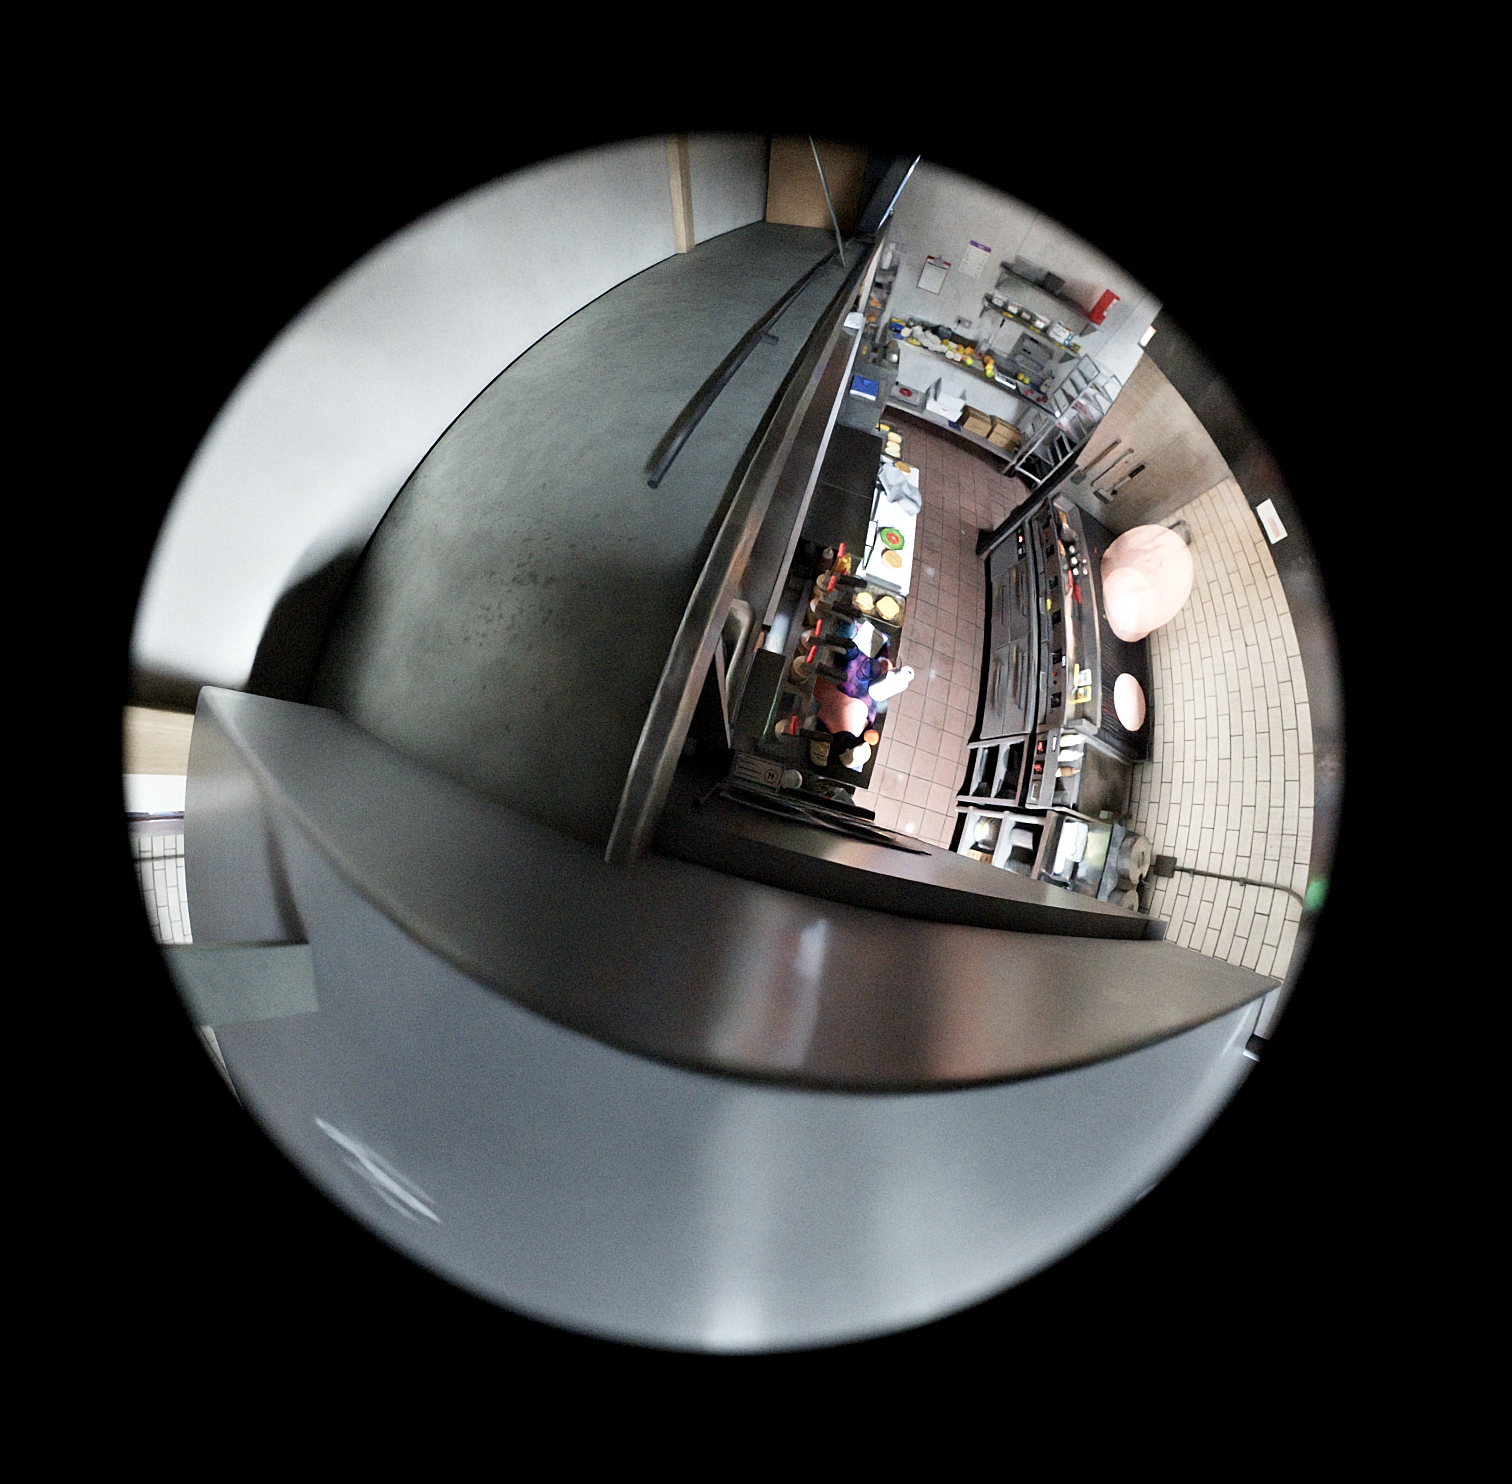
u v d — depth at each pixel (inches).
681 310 6.71
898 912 5.99
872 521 46.59
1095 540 50.12
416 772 4.42
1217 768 26.88
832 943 3.88
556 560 5.40
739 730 24.42
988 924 5.92
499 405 6.11
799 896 5.63
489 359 5.64
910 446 94.59
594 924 2.78
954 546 89.37
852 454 47.08
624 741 5.06
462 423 6.07
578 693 5.14
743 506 5.09
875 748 46.37
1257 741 19.23
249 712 2.36
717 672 7.56
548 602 5.31
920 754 82.23
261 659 3.60
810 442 23.71
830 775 45.96
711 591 4.90
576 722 5.09
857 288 7.59
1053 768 48.72
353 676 5.19
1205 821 27.57
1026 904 5.95
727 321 6.55
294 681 4.68
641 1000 1.97
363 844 2.01
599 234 4.53
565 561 5.40
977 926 5.92
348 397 2.86
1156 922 5.65
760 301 6.84
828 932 4.23
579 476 5.64
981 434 86.37
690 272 7.42
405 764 4.49
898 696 83.80
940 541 89.44
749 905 4.58
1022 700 62.91
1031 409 72.43
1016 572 69.83
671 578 5.34
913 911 5.99
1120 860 35.54
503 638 5.24
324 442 3.01
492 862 3.05
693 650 4.81
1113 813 42.54
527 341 6.29
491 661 5.20
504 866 3.10
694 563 5.38
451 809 3.81
